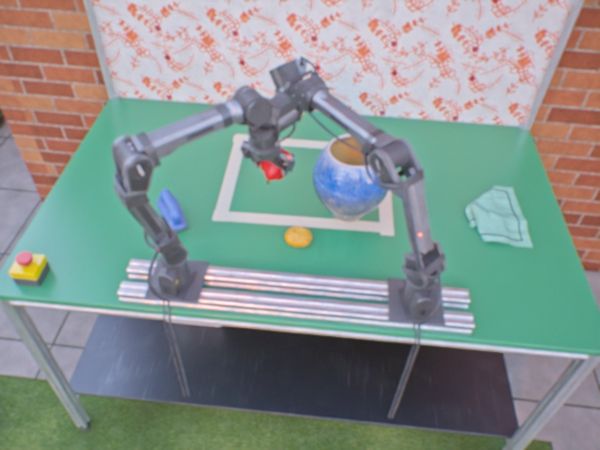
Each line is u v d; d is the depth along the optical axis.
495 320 1.335
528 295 1.394
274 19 1.753
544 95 1.950
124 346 1.967
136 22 1.807
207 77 1.933
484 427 1.778
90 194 1.635
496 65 1.793
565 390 1.440
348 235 1.536
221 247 1.491
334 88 1.915
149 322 2.045
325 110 1.204
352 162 1.605
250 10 1.739
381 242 1.519
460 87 1.864
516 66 1.788
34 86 2.188
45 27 1.990
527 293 1.399
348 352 1.971
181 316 1.344
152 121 1.923
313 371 1.912
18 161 3.087
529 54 1.754
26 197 2.869
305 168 1.750
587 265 2.557
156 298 1.302
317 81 1.237
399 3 1.676
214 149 1.812
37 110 2.275
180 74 1.935
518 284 1.420
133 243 1.494
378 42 1.775
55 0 1.909
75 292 1.367
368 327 1.312
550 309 1.364
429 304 1.235
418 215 1.138
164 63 1.909
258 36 1.801
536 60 1.767
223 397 1.833
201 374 1.893
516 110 1.908
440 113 1.947
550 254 1.501
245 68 1.892
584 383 2.156
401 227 1.564
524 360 2.225
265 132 1.156
